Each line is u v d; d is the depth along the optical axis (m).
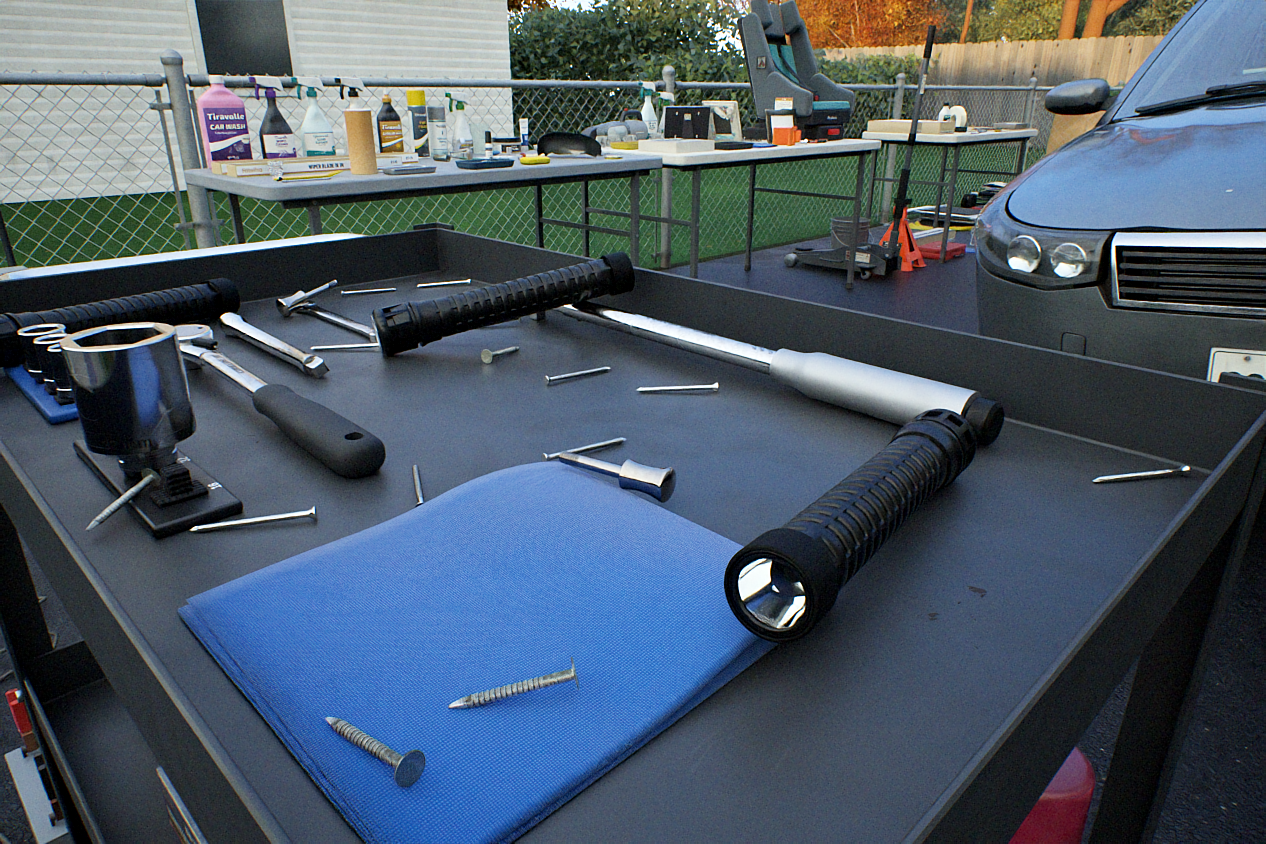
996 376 0.472
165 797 0.574
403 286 0.798
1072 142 2.663
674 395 0.512
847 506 0.285
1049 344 2.029
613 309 0.613
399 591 0.300
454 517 0.345
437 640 0.274
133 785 0.622
